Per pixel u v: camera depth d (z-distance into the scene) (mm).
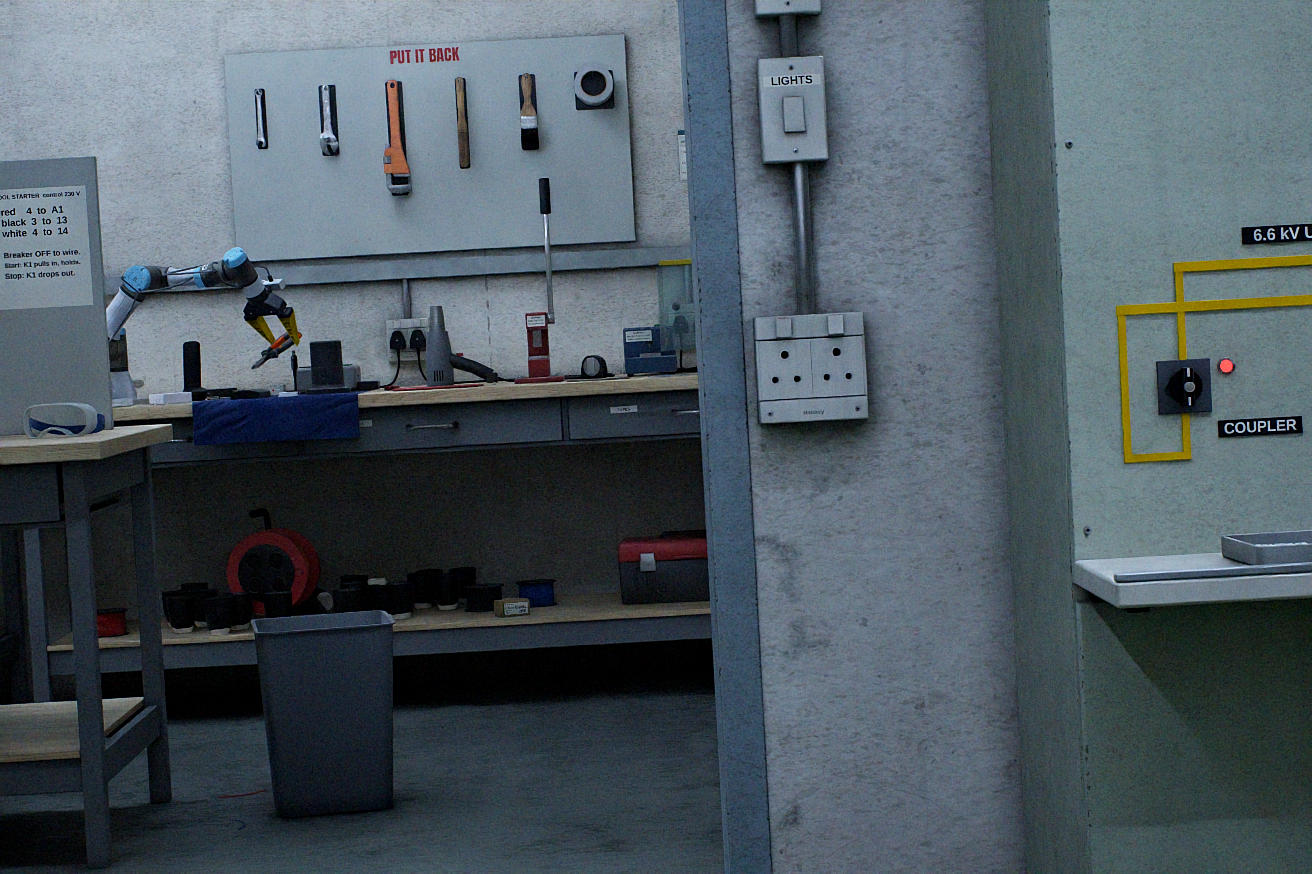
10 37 8091
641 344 7831
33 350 6123
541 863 5354
